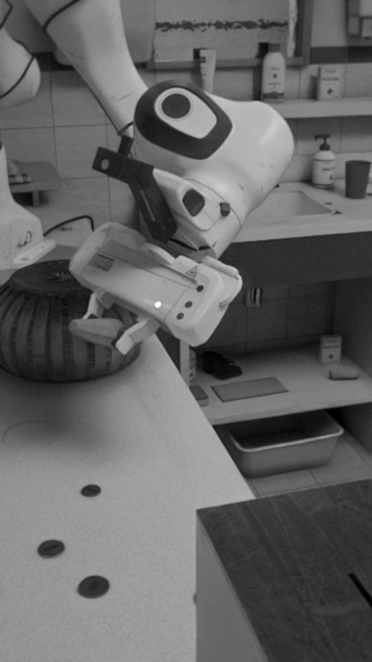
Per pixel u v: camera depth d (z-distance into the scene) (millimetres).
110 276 817
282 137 828
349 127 2370
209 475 801
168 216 781
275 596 359
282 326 2589
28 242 1443
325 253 1957
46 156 2152
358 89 2329
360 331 2453
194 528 719
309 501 427
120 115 944
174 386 989
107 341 773
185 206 764
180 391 976
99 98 951
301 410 2254
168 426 895
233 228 816
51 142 2140
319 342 2657
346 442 2547
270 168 823
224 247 823
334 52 2263
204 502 757
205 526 407
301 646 331
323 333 2646
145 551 689
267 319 2562
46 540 701
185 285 773
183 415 919
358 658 324
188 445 856
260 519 413
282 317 2575
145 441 864
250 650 347
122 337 777
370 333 2390
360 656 325
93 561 677
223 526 407
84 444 859
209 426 894
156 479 794
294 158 2347
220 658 405
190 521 729
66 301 978
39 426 896
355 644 331
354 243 1969
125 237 832
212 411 2217
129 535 710
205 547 409
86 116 2139
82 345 967
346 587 364
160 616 616
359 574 372
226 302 760
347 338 2550
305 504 425
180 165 831
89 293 994
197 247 806
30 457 835
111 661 573
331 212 2016
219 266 784
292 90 2273
